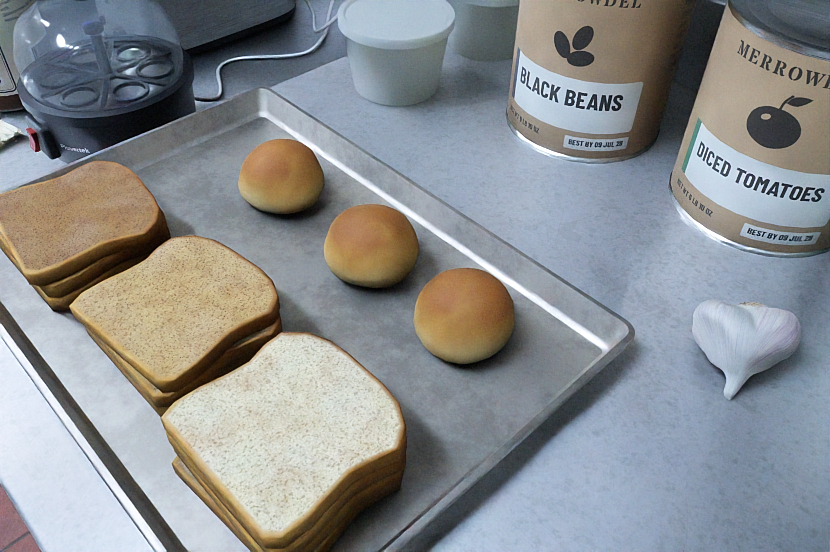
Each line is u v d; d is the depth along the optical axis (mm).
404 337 536
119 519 432
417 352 526
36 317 544
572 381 509
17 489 445
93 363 514
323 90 790
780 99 526
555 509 442
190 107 852
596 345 534
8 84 896
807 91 513
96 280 553
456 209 606
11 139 872
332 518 403
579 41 624
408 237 560
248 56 1027
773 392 508
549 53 648
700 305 512
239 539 420
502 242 577
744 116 553
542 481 455
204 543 421
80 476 452
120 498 414
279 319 511
